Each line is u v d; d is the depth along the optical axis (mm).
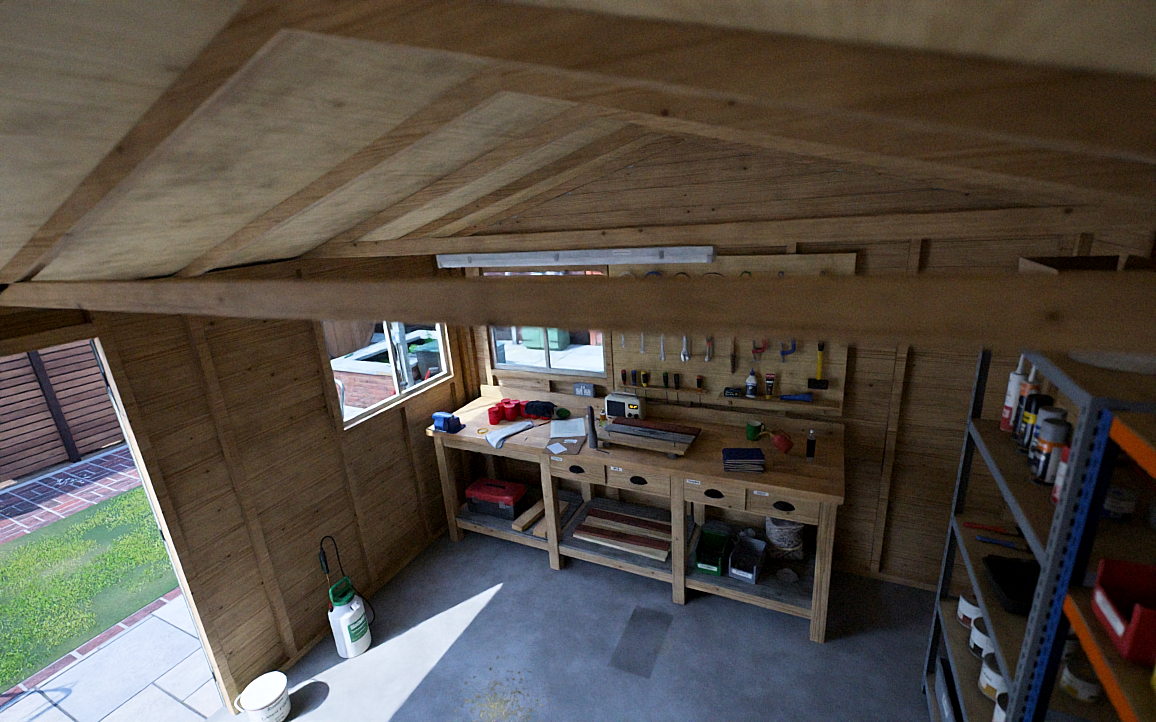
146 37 789
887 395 2795
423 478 3683
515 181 2643
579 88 1189
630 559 3099
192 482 2318
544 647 2782
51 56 762
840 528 3134
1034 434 1598
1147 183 834
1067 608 1128
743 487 2567
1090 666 1345
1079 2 302
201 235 1801
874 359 2770
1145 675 941
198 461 2334
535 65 620
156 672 2815
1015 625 1569
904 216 1486
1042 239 2321
